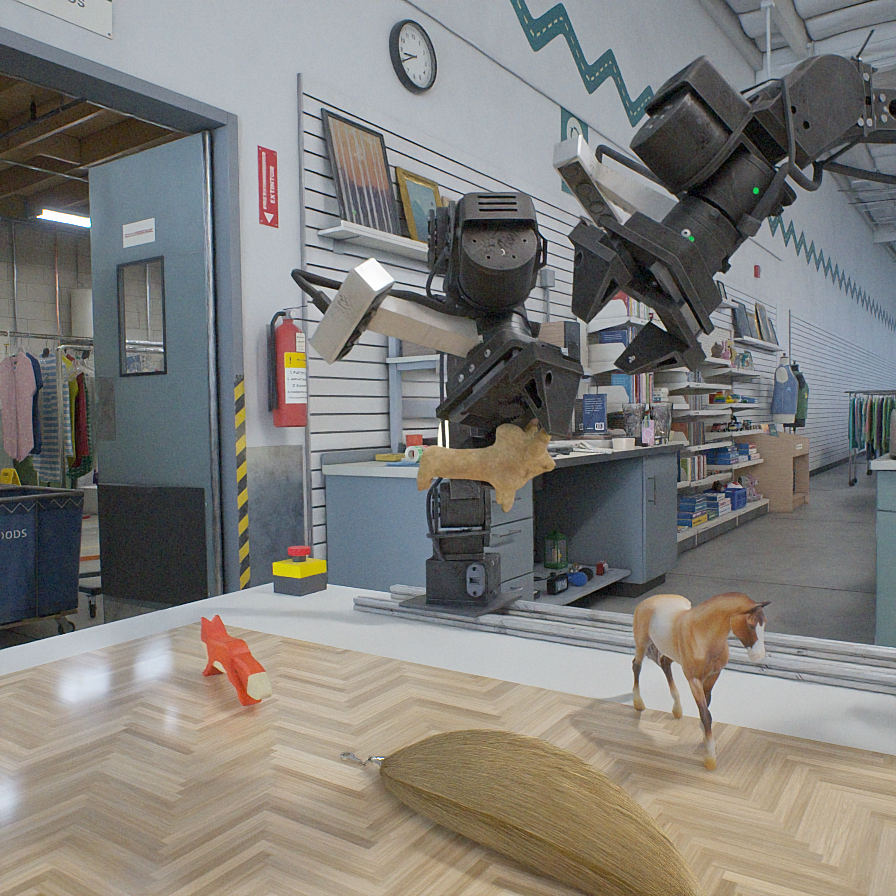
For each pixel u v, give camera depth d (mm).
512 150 4555
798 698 836
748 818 586
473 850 552
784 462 8019
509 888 506
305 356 2993
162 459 3068
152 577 3077
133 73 2538
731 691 862
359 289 547
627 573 4400
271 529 3050
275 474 3064
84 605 4496
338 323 577
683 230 561
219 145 2871
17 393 4760
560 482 4667
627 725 769
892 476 2871
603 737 742
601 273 540
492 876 520
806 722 770
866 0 7936
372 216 3360
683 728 759
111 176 3168
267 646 1061
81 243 9264
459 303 639
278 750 725
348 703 843
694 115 538
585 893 499
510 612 1212
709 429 7303
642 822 501
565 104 5116
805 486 8733
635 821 502
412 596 1318
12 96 6004
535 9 4773
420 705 834
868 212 17344
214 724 790
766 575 4990
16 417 4785
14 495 4181
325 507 3274
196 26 2738
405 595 1326
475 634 1110
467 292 616
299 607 1286
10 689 900
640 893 473
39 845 564
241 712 822
